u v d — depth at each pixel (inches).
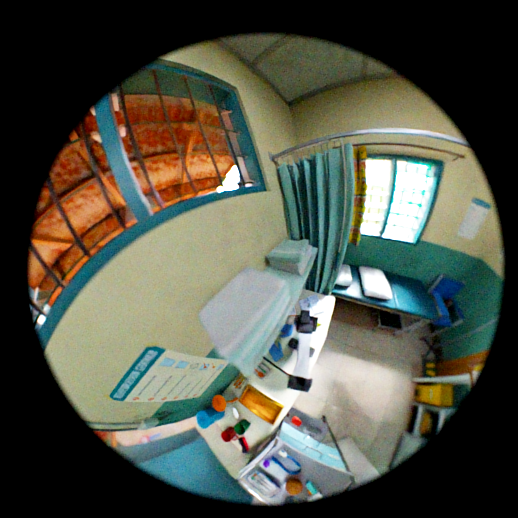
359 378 19.86
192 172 35.57
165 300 7.33
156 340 6.13
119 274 3.50
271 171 15.53
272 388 16.30
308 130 16.30
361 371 21.79
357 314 44.13
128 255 4.05
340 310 50.87
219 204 10.20
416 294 16.50
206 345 12.08
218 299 10.57
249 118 6.73
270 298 8.82
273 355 21.13
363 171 15.78
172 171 25.15
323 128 13.44
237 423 7.71
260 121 8.30
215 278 12.32
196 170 35.88
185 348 9.15
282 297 10.85
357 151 13.13
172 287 7.91
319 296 31.92
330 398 18.48
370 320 37.63
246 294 10.35
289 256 15.89
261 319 8.25
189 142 14.70
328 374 27.53
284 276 17.72
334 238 19.59
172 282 7.87
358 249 38.35
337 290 36.61
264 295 9.40
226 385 17.41
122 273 3.73
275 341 24.48
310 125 14.38
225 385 17.05
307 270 17.20
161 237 6.26
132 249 4.28
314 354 18.65
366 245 34.36
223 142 25.34
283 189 18.86
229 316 8.58
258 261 19.01
